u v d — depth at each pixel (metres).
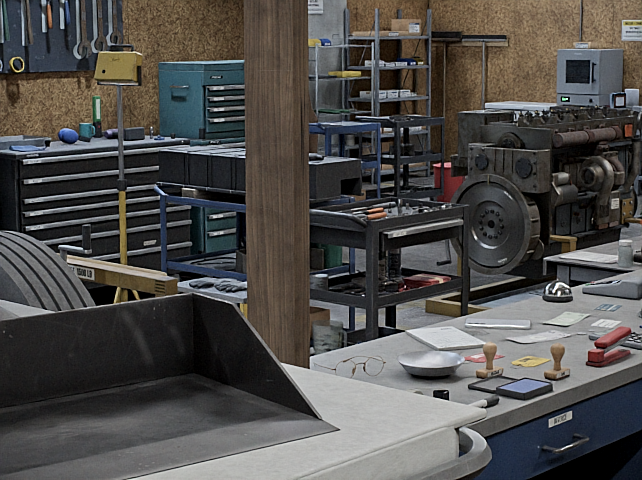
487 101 15.390
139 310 1.076
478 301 8.438
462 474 0.970
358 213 6.283
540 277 8.077
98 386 1.062
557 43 14.690
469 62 15.494
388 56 15.354
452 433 0.992
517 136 7.885
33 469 0.875
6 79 8.211
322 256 6.733
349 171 6.458
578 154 8.220
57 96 8.499
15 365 1.017
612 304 3.766
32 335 1.022
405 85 15.628
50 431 0.957
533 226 7.770
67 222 7.893
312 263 6.784
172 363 1.101
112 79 6.504
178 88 8.831
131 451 0.911
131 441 0.933
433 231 6.165
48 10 8.294
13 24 8.185
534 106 14.326
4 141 7.840
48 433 0.952
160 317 1.089
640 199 13.370
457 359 3.044
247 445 0.932
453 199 8.058
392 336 3.392
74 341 1.045
